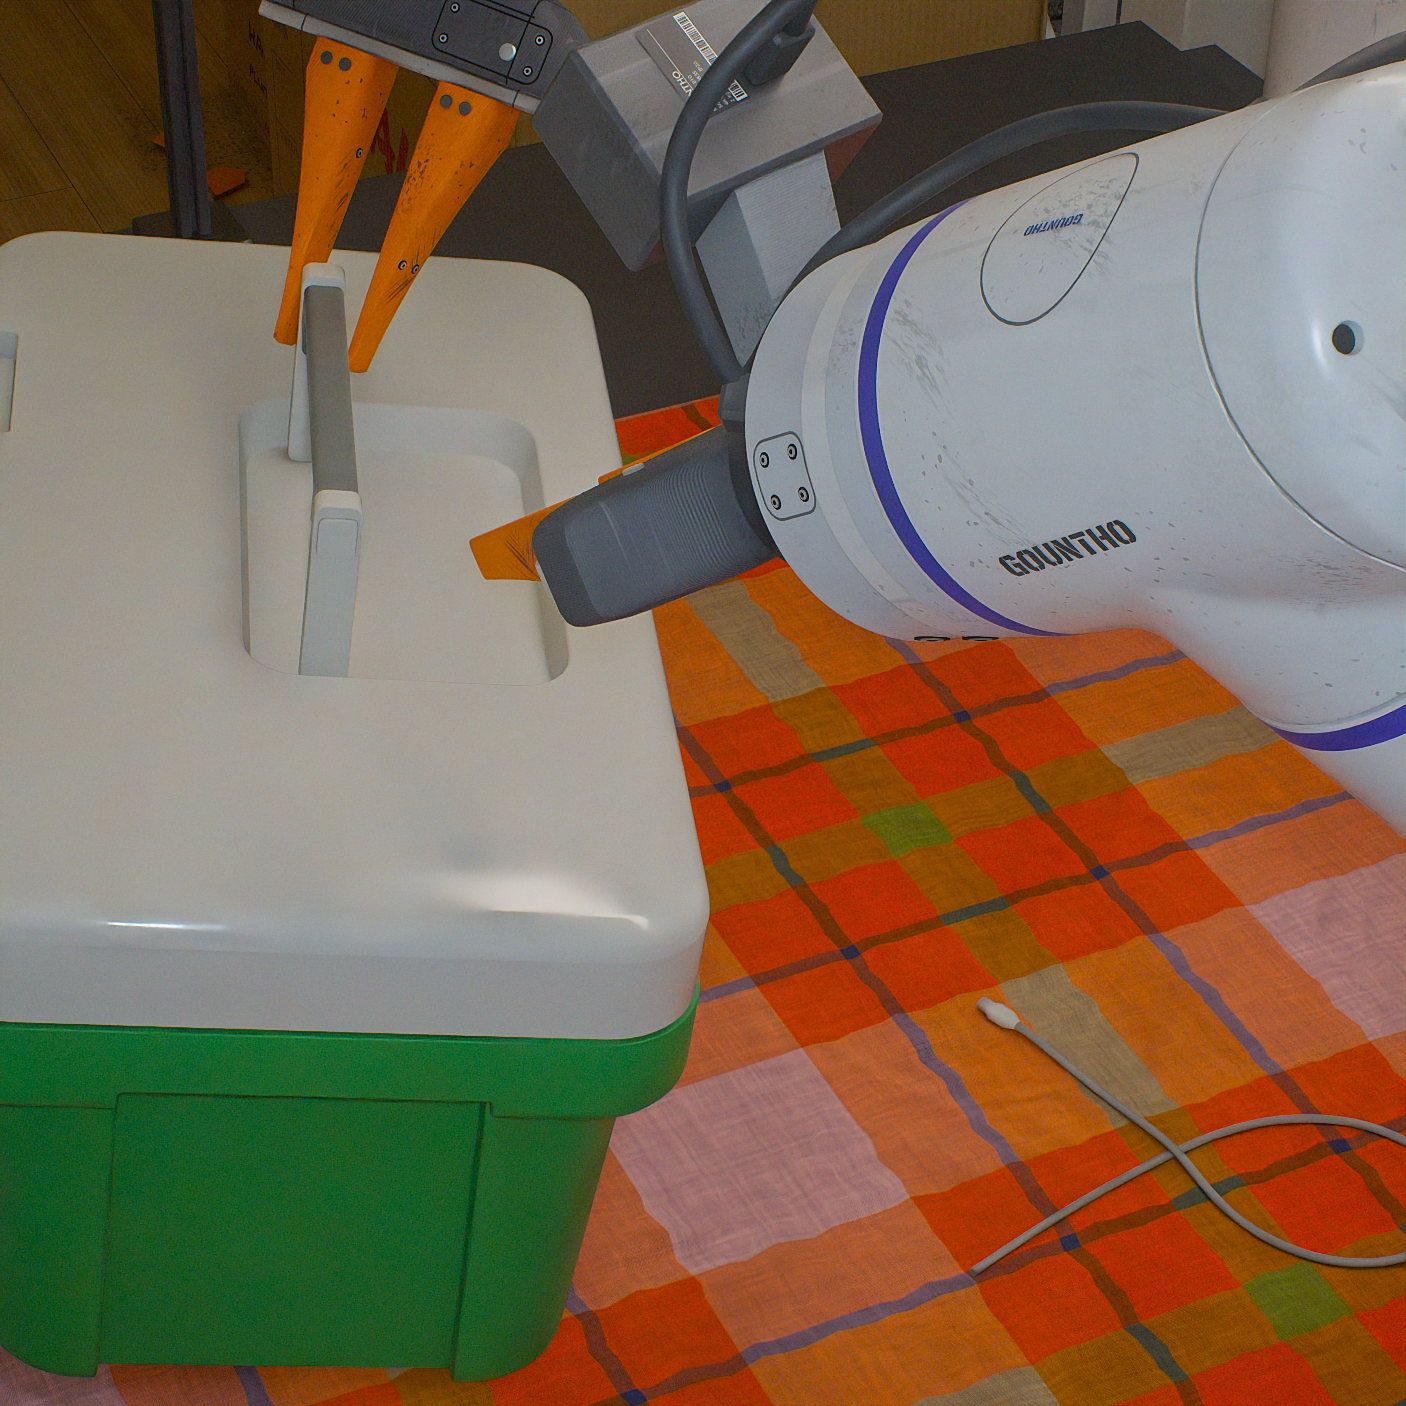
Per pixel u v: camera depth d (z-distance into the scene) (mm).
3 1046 921
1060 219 658
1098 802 1624
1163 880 1577
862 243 769
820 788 1630
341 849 941
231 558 1056
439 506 1129
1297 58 1843
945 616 728
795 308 747
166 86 1981
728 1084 1460
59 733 966
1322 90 617
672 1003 952
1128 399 630
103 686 989
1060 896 1566
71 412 1116
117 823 935
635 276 2034
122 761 960
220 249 1227
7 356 1161
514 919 927
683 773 1004
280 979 920
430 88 2557
